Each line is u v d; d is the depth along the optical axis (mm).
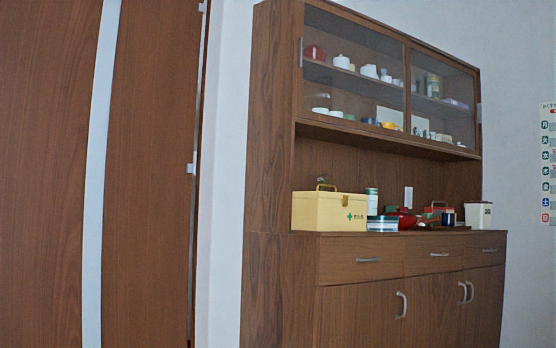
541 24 2691
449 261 2332
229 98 2133
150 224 2033
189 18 2187
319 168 2424
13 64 1698
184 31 2169
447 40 3216
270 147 2053
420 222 2464
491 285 2611
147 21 2057
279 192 1988
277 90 2050
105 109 1945
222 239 2080
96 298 1879
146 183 2031
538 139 2686
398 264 2077
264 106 2105
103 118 1938
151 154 2051
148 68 2056
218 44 2132
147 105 2048
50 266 1760
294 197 1982
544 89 2670
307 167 2376
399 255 2083
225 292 2075
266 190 2049
